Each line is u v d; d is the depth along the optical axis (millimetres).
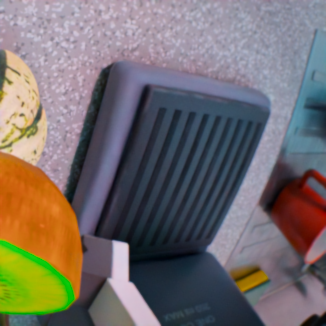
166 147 273
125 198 288
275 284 596
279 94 343
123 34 269
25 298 102
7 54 215
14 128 207
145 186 287
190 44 287
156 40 278
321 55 335
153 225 313
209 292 312
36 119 220
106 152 276
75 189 328
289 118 367
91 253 115
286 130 375
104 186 289
